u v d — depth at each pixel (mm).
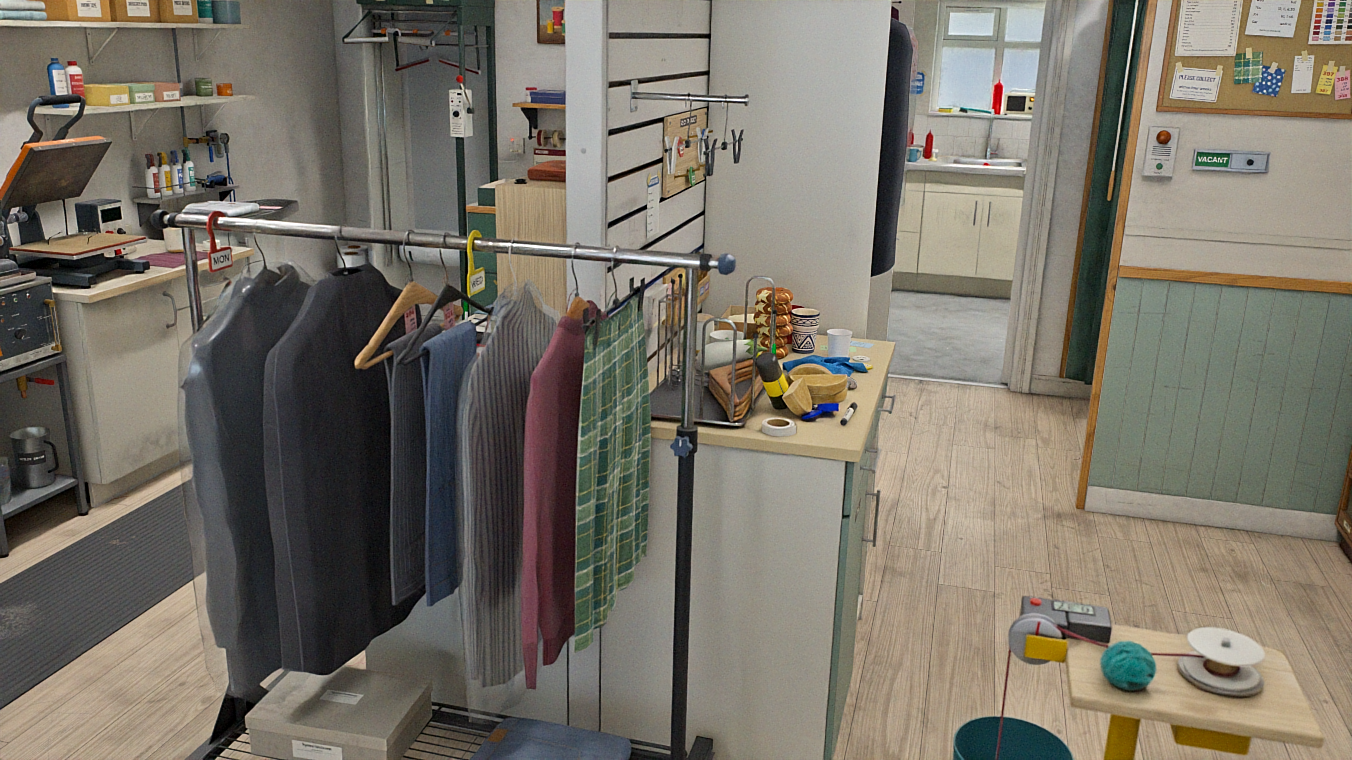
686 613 2239
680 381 2773
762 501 2482
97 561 3712
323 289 2145
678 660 2268
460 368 2247
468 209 5692
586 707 2766
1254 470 4126
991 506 4349
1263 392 4041
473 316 3385
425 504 2339
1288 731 1482
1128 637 1703
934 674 3195
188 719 2900
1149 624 3500
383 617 2432
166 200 4850
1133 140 3922
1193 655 1625
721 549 2543
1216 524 4210
